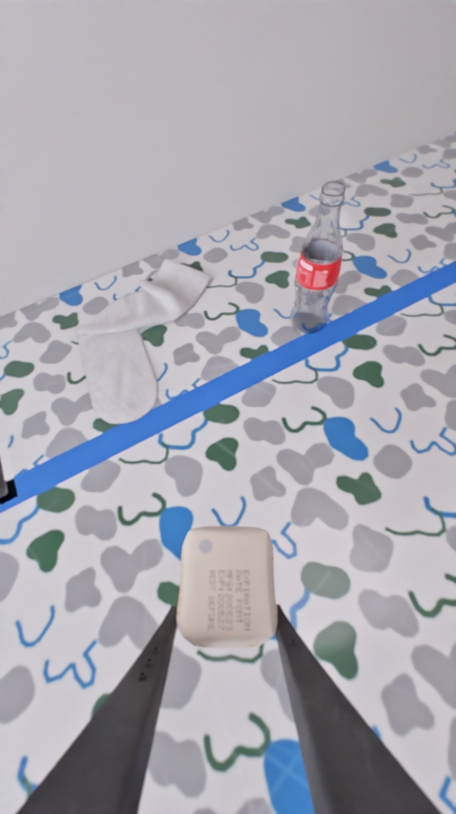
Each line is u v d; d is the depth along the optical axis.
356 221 0.555
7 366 0.458
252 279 0.506
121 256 0.526
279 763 0.250
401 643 0.279
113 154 0.419
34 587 0.321
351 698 0.265
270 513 0.338
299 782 0.245
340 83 0.488
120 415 0.404
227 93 0.429
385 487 0.342
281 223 0.567
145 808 0.244
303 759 0.088
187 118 0.428
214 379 0.422
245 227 0.569
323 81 0.474
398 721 0.256
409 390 0.394
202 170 0.486
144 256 0.545
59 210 0.437
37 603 0.314
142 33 0.351
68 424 0.406
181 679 0.279
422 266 0.493
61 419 0.410
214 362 0.435
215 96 0.425
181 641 0.291
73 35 0.329
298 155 0.542
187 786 0.248
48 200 0.423
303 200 0.594
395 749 0.249
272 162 0.529
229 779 0.248
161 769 0.253
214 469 0.365
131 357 0.447
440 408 0.380
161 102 0.403
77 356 0.458
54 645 0.297
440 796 0.236
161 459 0.375
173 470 0.368
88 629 0.301
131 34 0.347
